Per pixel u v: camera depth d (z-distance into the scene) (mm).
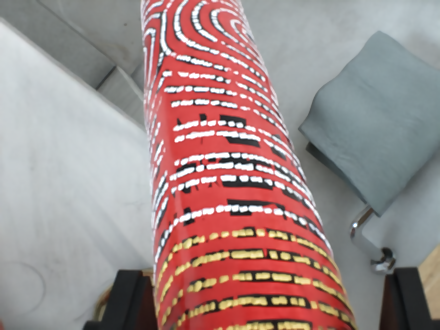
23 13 1299
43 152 547
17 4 1287
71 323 628
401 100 689
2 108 518
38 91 524
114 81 1384
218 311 147
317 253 168
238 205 175
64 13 1367
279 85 1029
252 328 140
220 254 161
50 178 559
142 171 589
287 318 142
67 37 1356
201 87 228
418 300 129
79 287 615
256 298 147
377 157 667
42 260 588
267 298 147
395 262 681
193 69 240
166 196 194
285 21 1128
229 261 159
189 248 169
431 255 414
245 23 297
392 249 691
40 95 526
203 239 168
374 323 655
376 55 765
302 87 983
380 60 756
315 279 157
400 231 700
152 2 316
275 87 1034
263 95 235
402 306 129
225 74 236
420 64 707
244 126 208
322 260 167
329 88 784
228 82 231
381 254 681
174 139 212
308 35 1051
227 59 245
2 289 585
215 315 147
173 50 258
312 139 769
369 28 946
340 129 730
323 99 776
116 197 590
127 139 571
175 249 173
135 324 130
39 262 588
